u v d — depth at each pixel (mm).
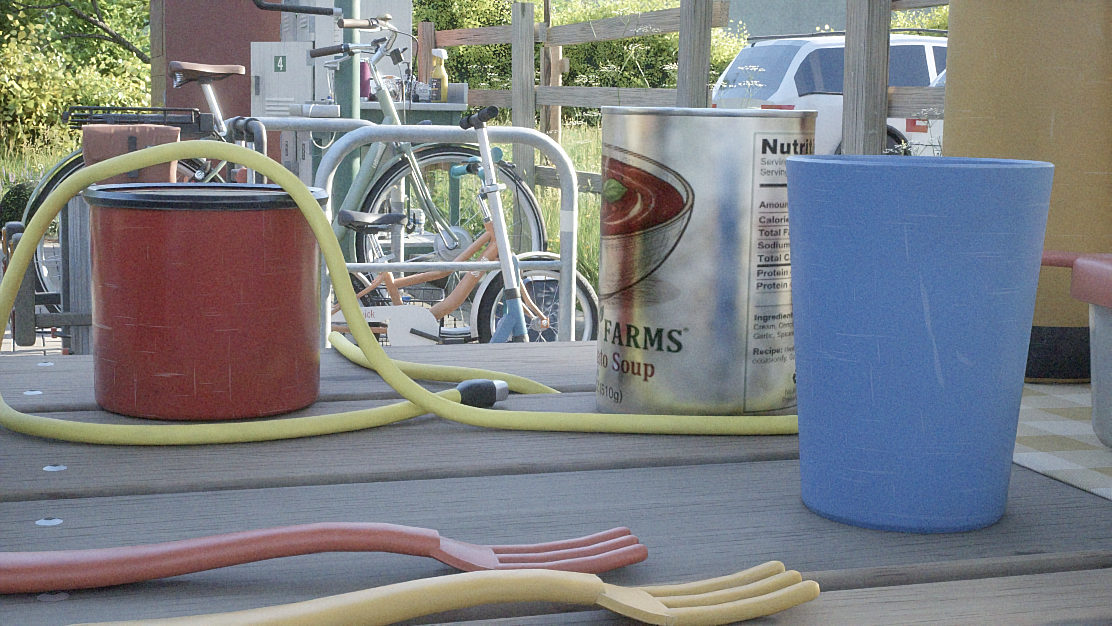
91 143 5255
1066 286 679
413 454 530
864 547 428
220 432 537
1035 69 671
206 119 5562
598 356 611
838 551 424
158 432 533
